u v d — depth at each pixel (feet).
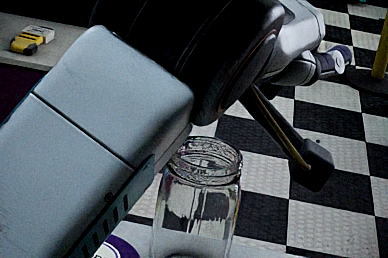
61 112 1.185
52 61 8.558
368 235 9.157
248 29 1.222
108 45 1.234
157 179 9.567
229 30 1.220
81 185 1.151
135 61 1.230
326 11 16.583
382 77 13.236
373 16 16.801
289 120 11.588
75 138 1.173
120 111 1.188
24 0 9.546
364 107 12.426
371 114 12.228
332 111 12.103
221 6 1.240
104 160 1.164
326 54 1.903
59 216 1.135
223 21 1.224
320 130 11.448
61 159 1.162
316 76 1.833
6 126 1.183
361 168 10.601
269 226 9.022
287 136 1.461
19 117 1.183
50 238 1.125
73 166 1.159
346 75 13.354
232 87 1.267
